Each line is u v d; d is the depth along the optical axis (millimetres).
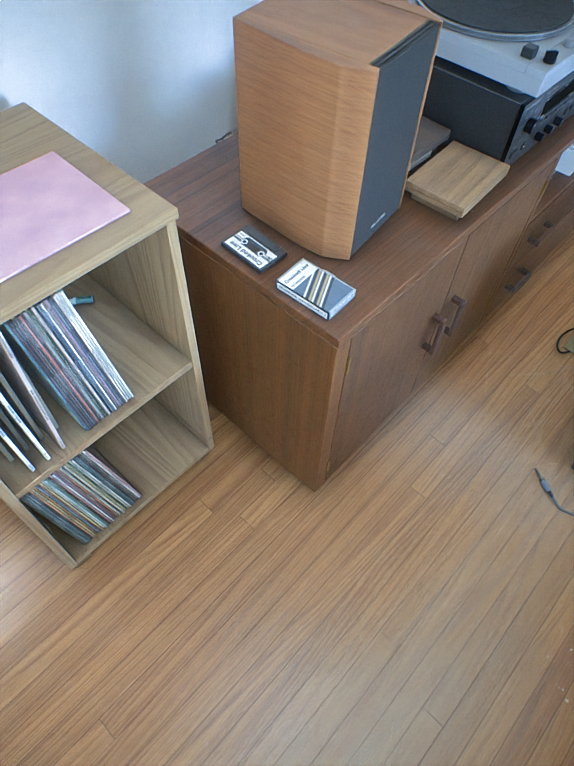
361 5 799
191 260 1040
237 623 1211
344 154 793
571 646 1204
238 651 1180
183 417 1376
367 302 903
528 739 1105
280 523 1342
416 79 804
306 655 1179
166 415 1432
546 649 1200
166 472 1341
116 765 1061
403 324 1062
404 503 1381
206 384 1394
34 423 946
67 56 1019
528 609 1246
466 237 1039
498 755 1088
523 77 956
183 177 1076
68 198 806
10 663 1155
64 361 850
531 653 1194
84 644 1179
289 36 736
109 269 1103
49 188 818
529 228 1387
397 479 1417
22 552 1285
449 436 1494
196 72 1252
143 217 795
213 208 1026
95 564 1274
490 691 1151
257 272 935
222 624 1209
